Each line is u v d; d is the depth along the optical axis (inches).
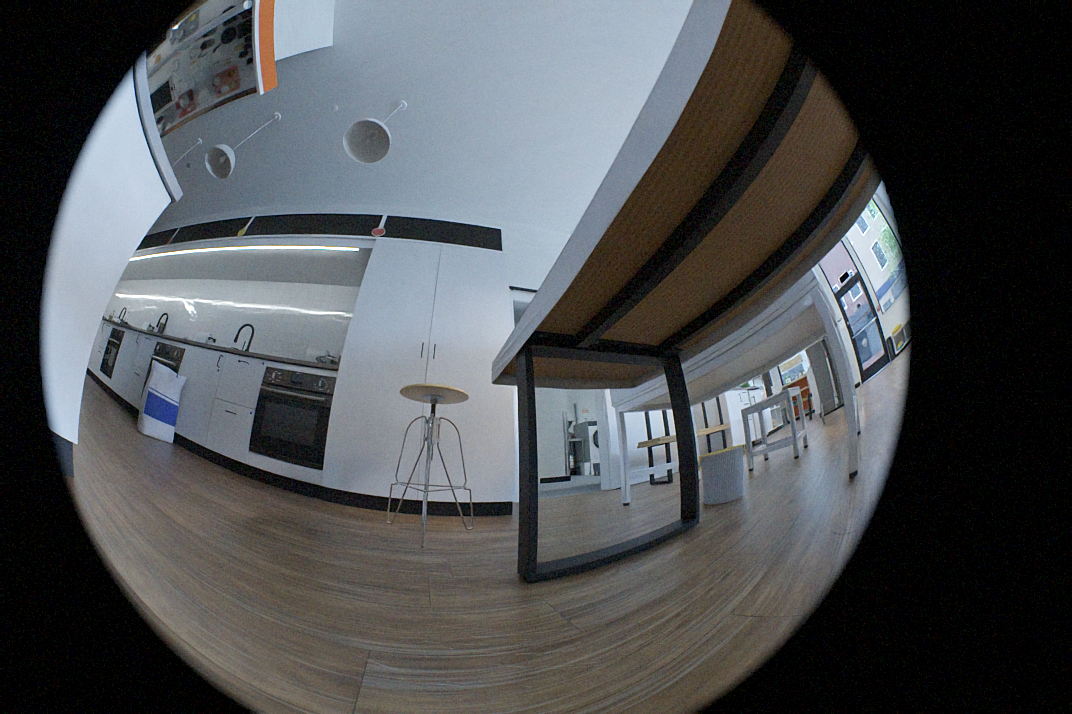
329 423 58.13
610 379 46.91
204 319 83.99
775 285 18.12
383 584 17.03
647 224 15.82
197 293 88.12
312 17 29.75
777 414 116.29
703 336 30.62
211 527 13.88
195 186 88.98
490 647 8.74
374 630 9.33
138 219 8.92
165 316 77.03
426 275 83.68
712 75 4.95
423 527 31.39
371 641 7.97
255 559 13.00
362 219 91.45
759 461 44.53
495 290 85.85
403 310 76.42
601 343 32.68
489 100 83.73
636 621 8.43
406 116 89.50
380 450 58.02
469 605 14.77
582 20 43.91
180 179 78.06
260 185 107.49
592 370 42.34
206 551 9.18
